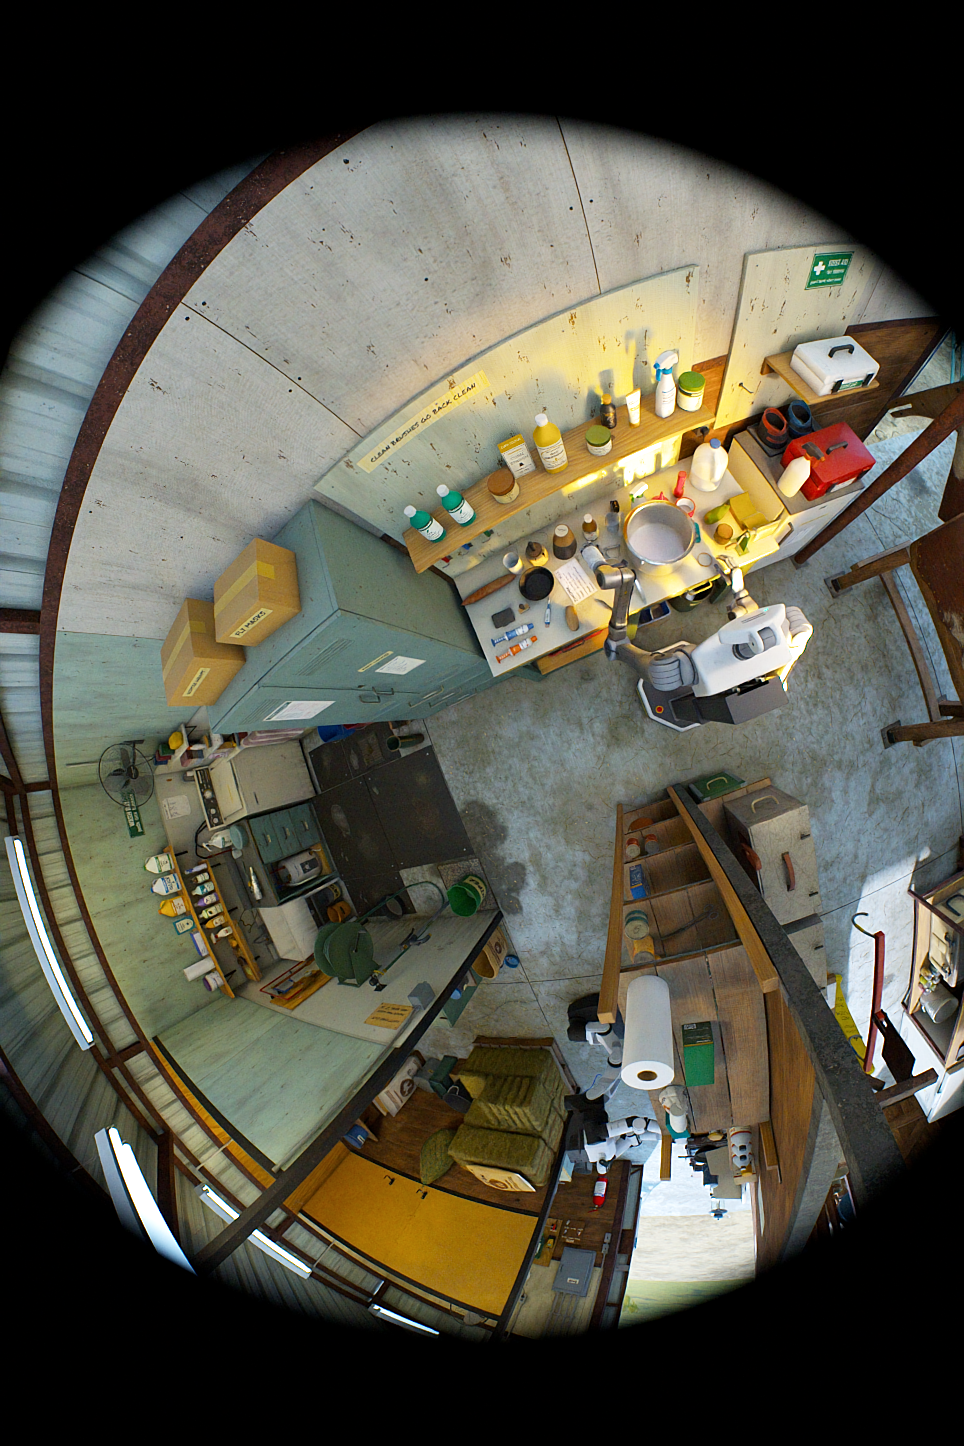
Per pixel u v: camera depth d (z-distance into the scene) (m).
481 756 2.698
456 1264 0.793
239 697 1.064
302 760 3.481
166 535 0.706
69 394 0.239
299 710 1.392
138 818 2.215
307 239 0.216
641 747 2.210
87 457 0.361
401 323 0.461
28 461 0.270
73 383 0.229
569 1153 1.123
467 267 0.360
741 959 0.624
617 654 1.303
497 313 0.487
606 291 0.443
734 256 0.281
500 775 2.643
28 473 0.290
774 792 1.318
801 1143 0.247
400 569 1.269
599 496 1.363
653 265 0.357
